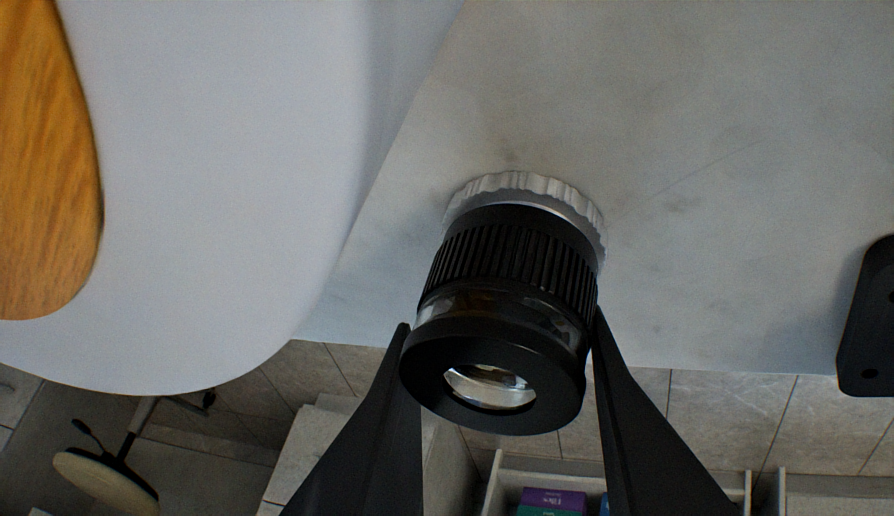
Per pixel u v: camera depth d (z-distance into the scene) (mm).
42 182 60
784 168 154
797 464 1701
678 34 136
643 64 145
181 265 68
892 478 1641
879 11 116
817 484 1704
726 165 159
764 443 1653
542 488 1995
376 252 221
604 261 186
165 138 53
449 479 1935
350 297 245
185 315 76
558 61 150
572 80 153
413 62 65
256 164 53
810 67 132
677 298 202
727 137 153
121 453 1933
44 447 2267
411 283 230
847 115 138
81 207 62
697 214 174
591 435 1827
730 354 216
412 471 174
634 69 146
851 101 135
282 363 1954
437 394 170
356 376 1893
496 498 1992
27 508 2163
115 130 54
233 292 69
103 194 63
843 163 148
